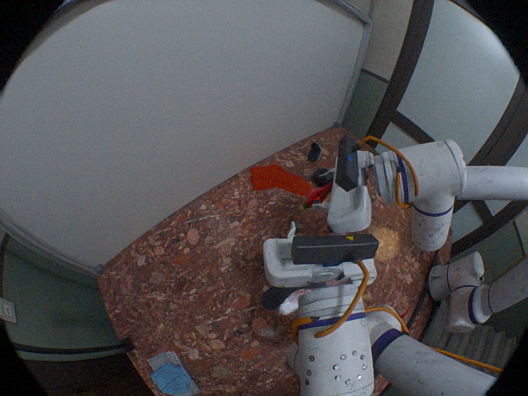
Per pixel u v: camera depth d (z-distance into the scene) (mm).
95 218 379
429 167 161
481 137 312
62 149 178
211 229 654
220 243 625
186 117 431
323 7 293
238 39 317
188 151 531
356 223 246
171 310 471
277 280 228
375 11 334
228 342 433
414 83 557
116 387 217
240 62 391
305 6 277
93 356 233
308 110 808
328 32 423
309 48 468
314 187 790
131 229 549
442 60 276
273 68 477
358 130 1125
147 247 589
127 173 402
